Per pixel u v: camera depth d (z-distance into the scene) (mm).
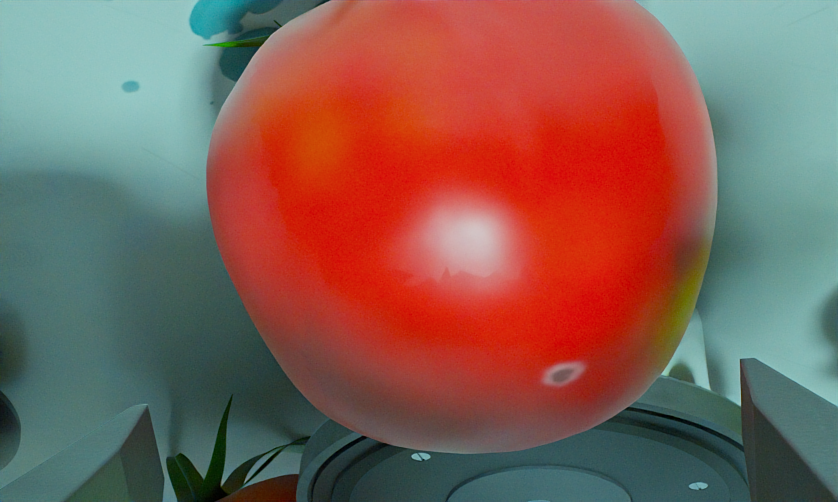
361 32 249
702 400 334
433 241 240
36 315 376
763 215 342
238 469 412
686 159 252
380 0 253
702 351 364
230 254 260
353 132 243
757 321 372
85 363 392
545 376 252
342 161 243
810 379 391
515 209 240
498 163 240
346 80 246
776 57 305
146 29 302
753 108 316
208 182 264
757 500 212
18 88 315
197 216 346
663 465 347
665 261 249
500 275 241
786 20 297
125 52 307
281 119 249
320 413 407
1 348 387
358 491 359
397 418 260
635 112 248
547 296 243
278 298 254
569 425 264
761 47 303
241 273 259
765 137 322
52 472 207
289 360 263
